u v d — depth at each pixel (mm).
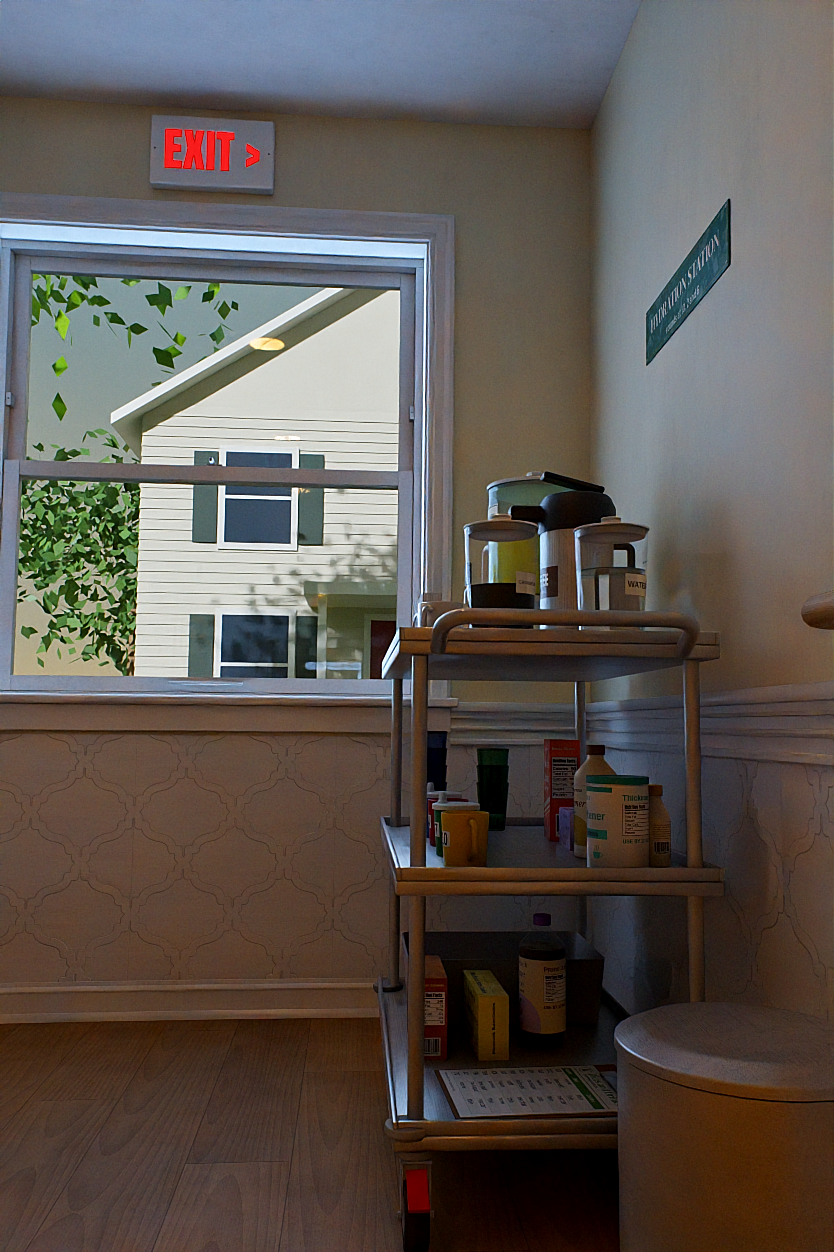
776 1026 1159
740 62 1788
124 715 2681
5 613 2800
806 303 1500
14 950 2624
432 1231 1549
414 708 1578
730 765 1753
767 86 1667
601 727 2632
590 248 2896
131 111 2841
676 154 2131
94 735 2684
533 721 2762
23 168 2806
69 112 2829
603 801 1651
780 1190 1014
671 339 2134
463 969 2044
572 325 2875
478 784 2742
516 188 2898
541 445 2839
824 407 1435
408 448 2950
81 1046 2412
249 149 2813
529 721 2761
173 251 2912
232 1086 2150
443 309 2836
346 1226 1562
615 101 2650
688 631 1520
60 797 2665
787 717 1517
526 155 2909
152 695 2675
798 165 1541
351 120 2882
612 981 2512
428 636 1562
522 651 1570
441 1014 1844
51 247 2889
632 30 2502
